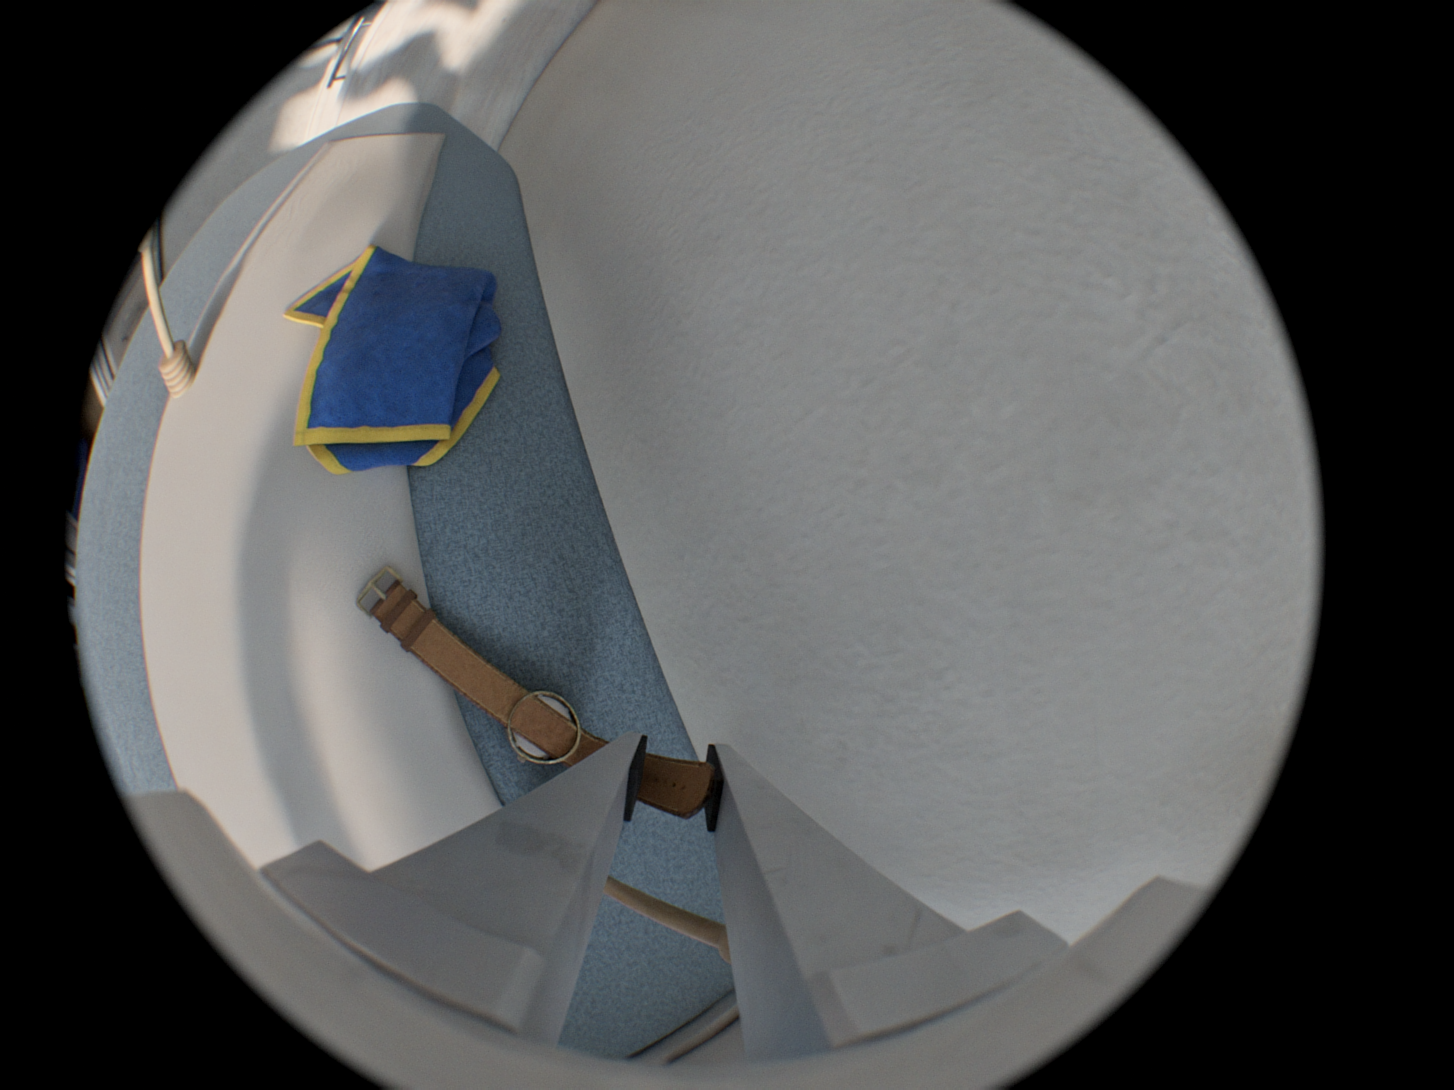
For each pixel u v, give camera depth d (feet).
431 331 0.462
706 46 0.331
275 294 0.323
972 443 0.316
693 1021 0.355
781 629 0.544
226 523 0.255
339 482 0.390
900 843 0.423
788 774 0.577
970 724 0.348
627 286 0.659
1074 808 0.230
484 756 0.412
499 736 0.435
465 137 0.764
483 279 0.545
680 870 0.491
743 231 0.447
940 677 0.376
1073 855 0.211
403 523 0.440
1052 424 0.249
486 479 0.544
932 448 0.349
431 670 0.407
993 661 0.326
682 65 0.391
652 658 0.618
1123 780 0.184
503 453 0.574
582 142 0.699
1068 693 0.258
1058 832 0.239
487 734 0.426
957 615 0.355
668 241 0.556
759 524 0.541
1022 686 0.300
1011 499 0.296
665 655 0.776
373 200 0.486
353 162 0.438
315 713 0.288
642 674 0.593
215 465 0.247
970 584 0.341
